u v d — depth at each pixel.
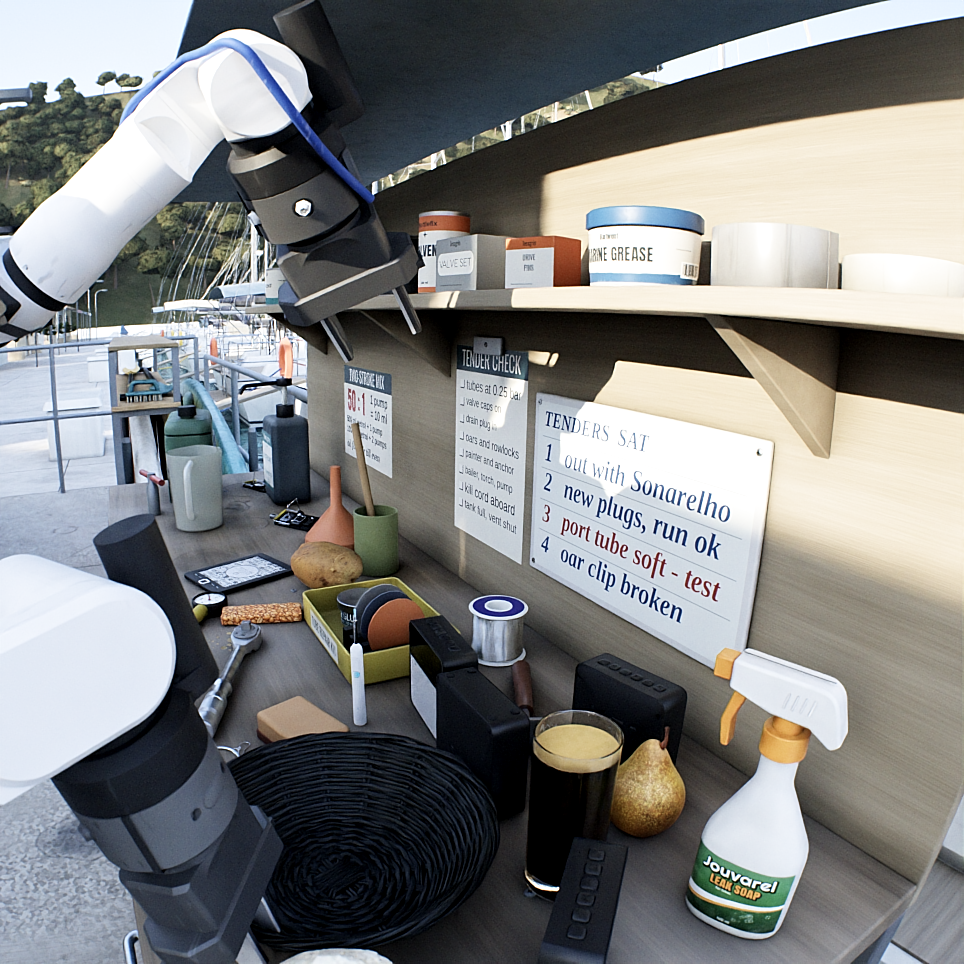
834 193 0.486
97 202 0.405
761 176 0.549
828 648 0.541
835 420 0.520
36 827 1.512
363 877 0.504
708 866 0.438
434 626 0.727
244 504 1.578
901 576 0.474
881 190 0.447
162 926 0.317
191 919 0.307
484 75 0.815
